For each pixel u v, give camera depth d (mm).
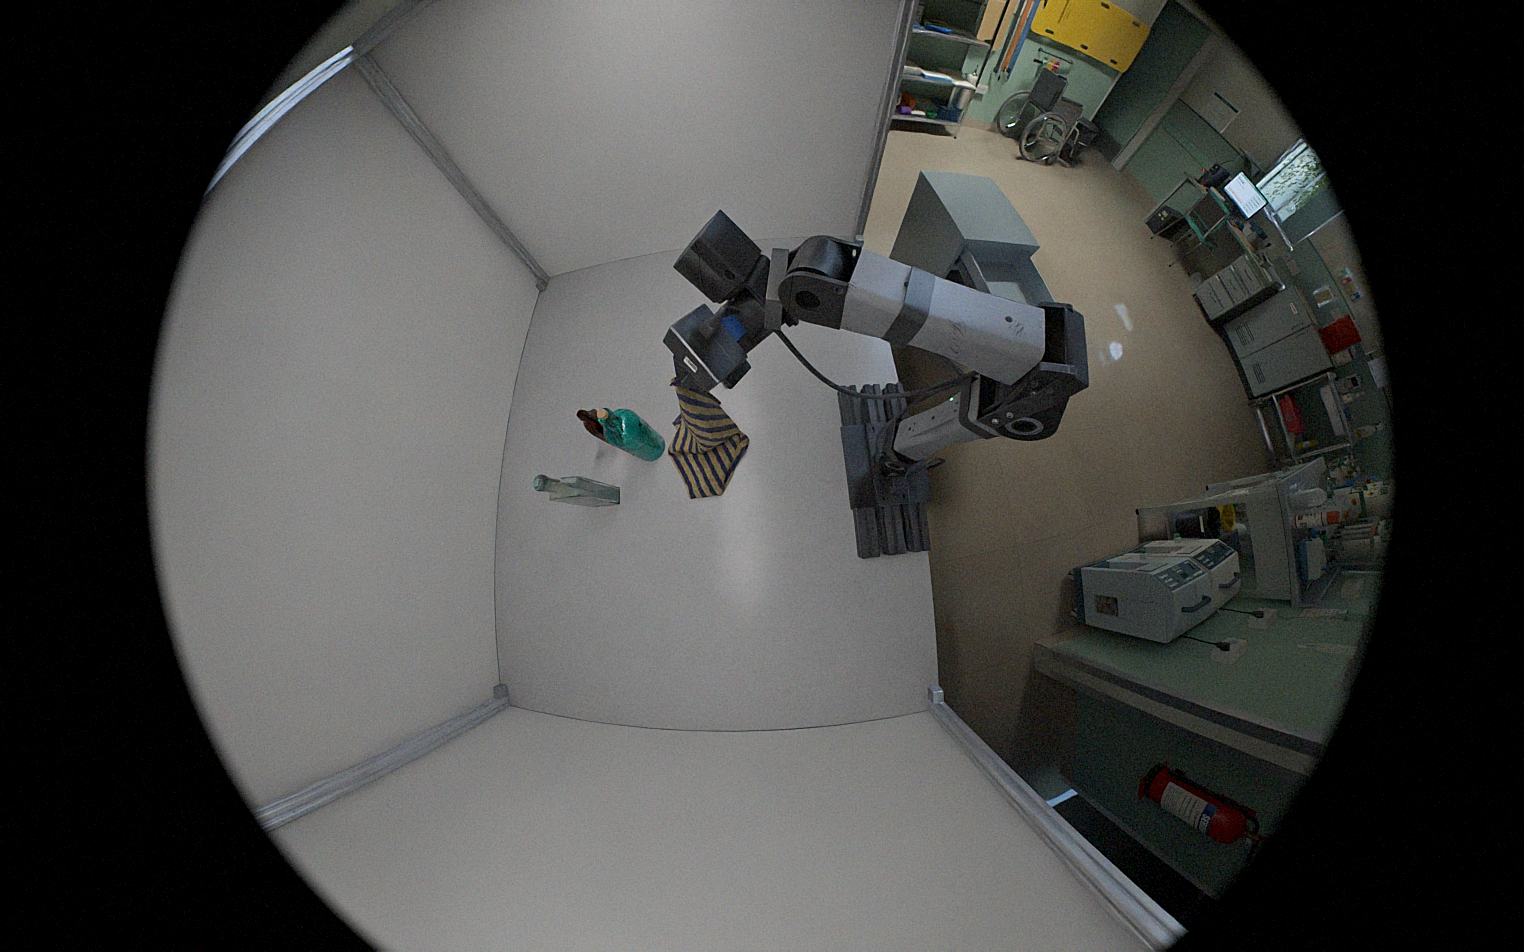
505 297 707
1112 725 807
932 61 1698
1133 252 1848
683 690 581
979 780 326
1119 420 1465
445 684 436
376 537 364
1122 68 1113
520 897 148
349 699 239
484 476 651
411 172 345
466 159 430
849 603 614
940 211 1018
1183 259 1879
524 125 414
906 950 119
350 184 233
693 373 271
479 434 641
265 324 163
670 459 699
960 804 292
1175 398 1487
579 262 835
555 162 519
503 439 723
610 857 238
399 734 301
